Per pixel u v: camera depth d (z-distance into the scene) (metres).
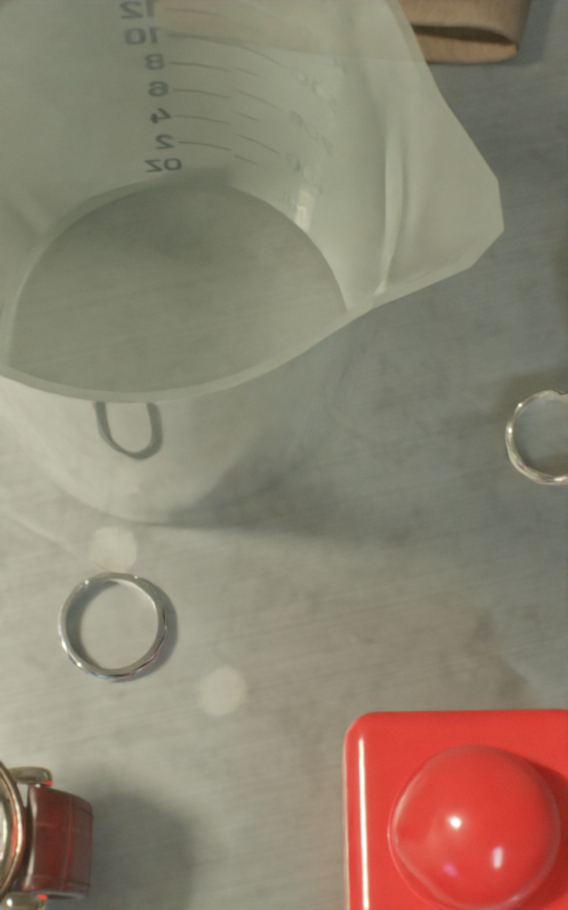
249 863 0.454
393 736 0.422
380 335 0.482
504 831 0.395
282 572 0.469
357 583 0.469
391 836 0.413
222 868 0.454
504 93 0.496
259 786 0.458
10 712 0.463
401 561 0.470
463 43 0.497
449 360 0.481
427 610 0.467
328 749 0.460
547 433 0.476
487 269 0.486
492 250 0.487
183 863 0.455
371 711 0.462
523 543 0.470
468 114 0.495
